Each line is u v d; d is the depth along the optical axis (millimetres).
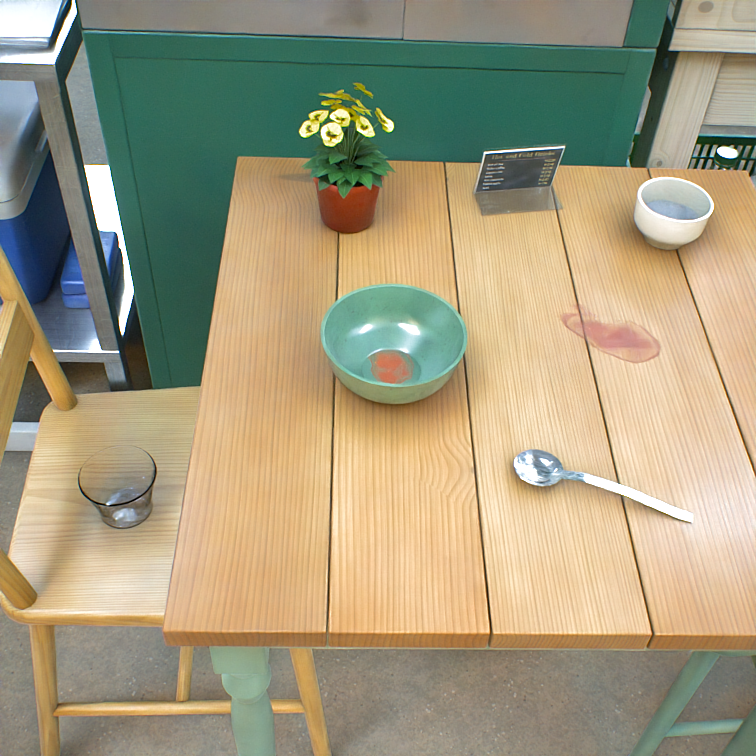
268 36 1269
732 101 1458
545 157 1198
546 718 1527
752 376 1030
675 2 1386
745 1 1305
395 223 1187
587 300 1104
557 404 989
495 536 873
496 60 1298
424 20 1255
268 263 1124
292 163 1267
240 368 1005
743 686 1579
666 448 955
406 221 1191
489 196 1235
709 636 815
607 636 812
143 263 1549
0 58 1314
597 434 964
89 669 1550
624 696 1558
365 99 1340
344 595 824
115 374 1814
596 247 1172
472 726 1512
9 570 1069
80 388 1969
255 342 1033
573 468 932
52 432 1304
